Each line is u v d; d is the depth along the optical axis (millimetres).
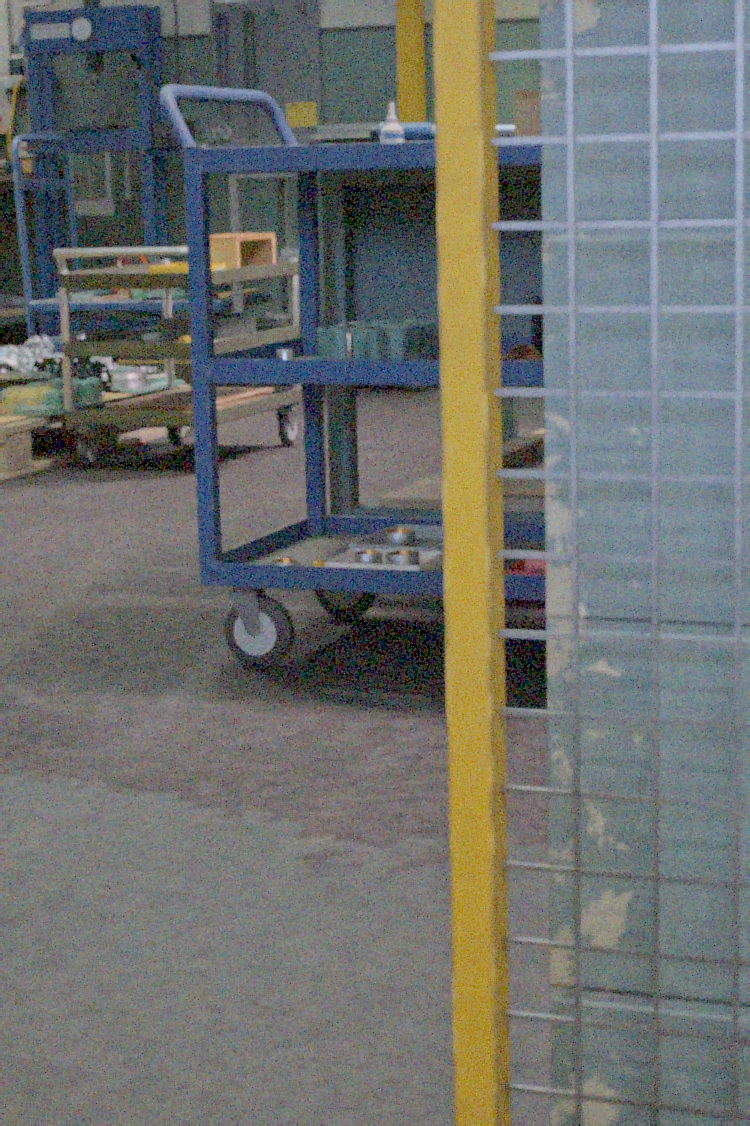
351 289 4024
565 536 1381
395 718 3198
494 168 1301
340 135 9997
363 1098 1875
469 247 1292
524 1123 1817
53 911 2381
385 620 3911
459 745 1350
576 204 1341
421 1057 1960
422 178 3909
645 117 1317
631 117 1320
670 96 1310
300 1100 1875
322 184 3977
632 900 1407
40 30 10268
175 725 3189
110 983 2162
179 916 2355
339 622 3903
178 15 10436
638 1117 1432
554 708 1403
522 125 3266
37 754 3044
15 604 4147
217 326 6237
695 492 1347
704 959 1334
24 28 10295
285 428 6471
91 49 10195
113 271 6281
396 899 2394
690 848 1388
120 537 4907
